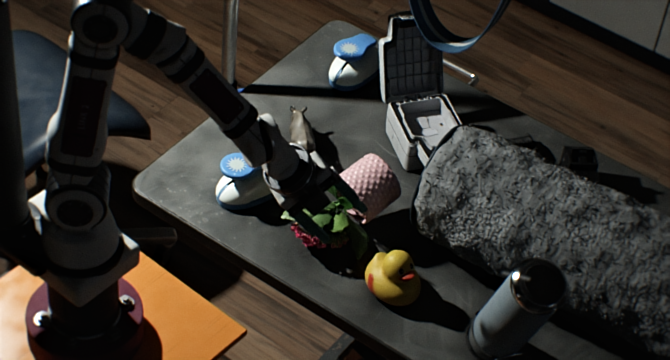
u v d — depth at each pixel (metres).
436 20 2.192
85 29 1.665
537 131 2.506
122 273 1.973
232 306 3.158
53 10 3.853
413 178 2.395
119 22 1.663
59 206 1.853
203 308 2.145
